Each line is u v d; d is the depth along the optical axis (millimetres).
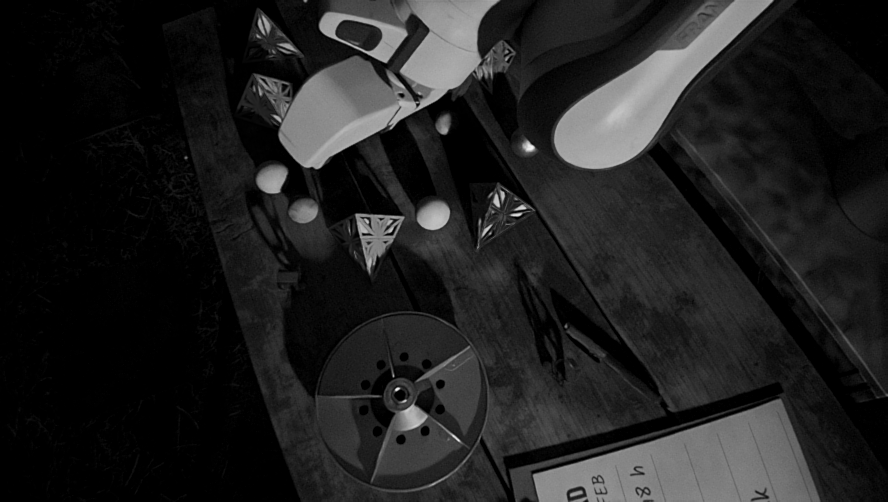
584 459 484
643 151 306
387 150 662
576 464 481
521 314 560
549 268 589
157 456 1145
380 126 441
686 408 516
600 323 558
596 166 312
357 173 642
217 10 786
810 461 486
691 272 594
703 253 607
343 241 594
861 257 599
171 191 1520
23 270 1357
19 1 1976
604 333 553
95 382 1213
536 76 286
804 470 480
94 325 1288
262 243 587
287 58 736
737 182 646
